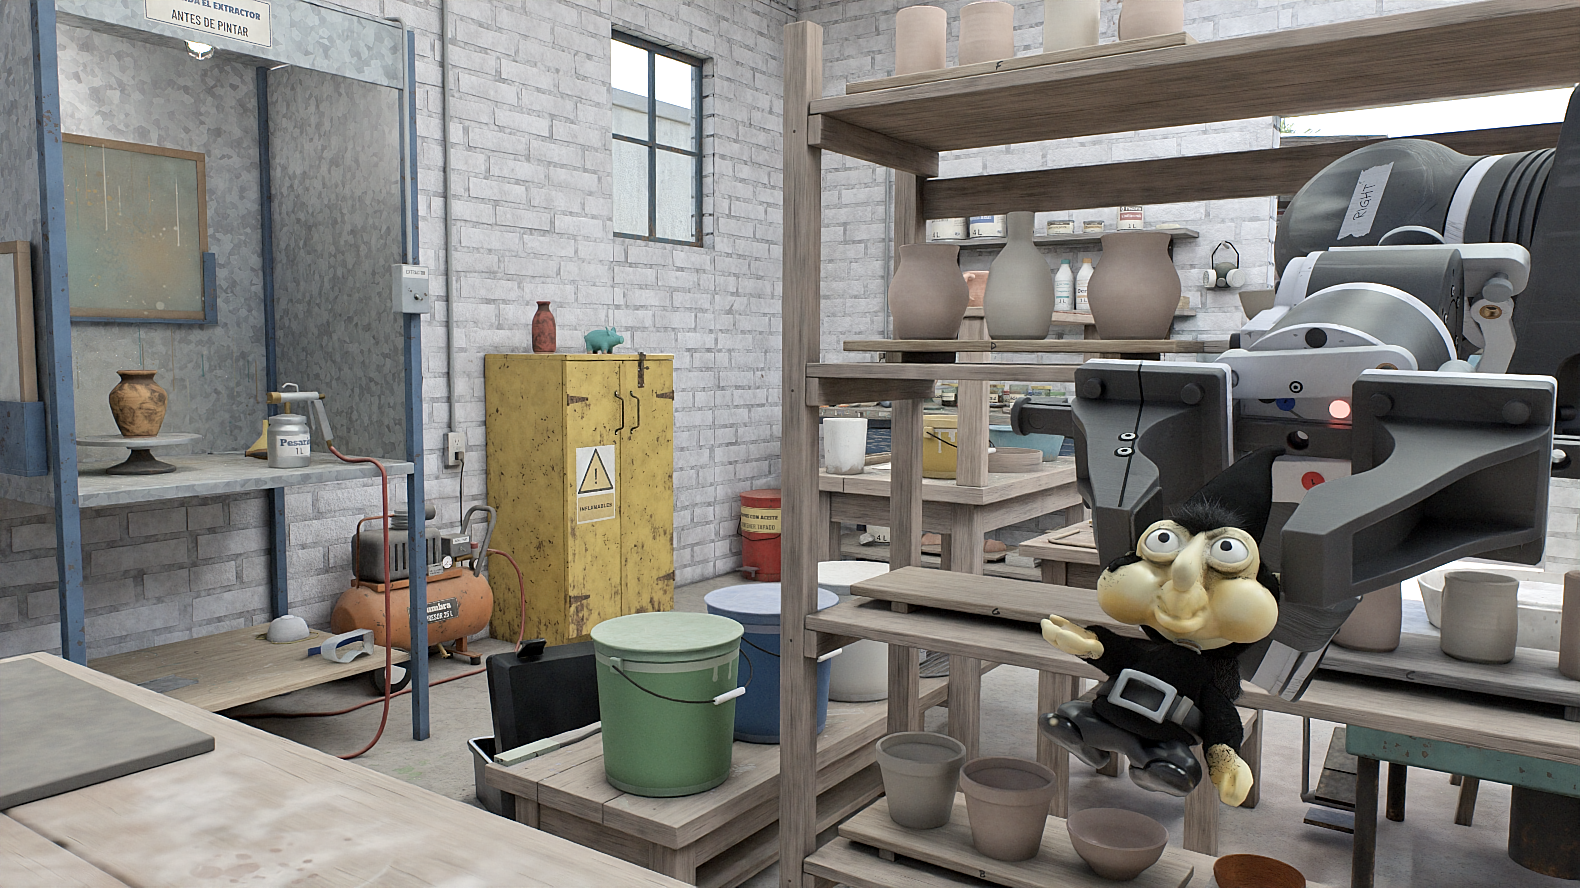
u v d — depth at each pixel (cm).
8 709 76.5
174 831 59.7
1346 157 60.9
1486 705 133.1
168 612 331.3
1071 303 495.5
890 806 185.6
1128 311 156.4
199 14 256.8
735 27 538.6
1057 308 497.0
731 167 542.0
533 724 257.2
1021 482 278.3
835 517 289.4
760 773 208.0
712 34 525.3
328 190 328.8
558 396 401.3
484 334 423.1
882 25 552.4
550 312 422.6
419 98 393.7
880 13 553.0
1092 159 496.6
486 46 416.7
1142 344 150.1
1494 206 52.6
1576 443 27.3
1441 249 38.2
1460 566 587.8
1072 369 148.8
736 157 544.8
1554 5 116.5
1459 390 27.2
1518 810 216.3
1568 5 115.8
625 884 54.0
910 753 192.9
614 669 194.0
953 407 513.8
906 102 161.1
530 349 442.5
